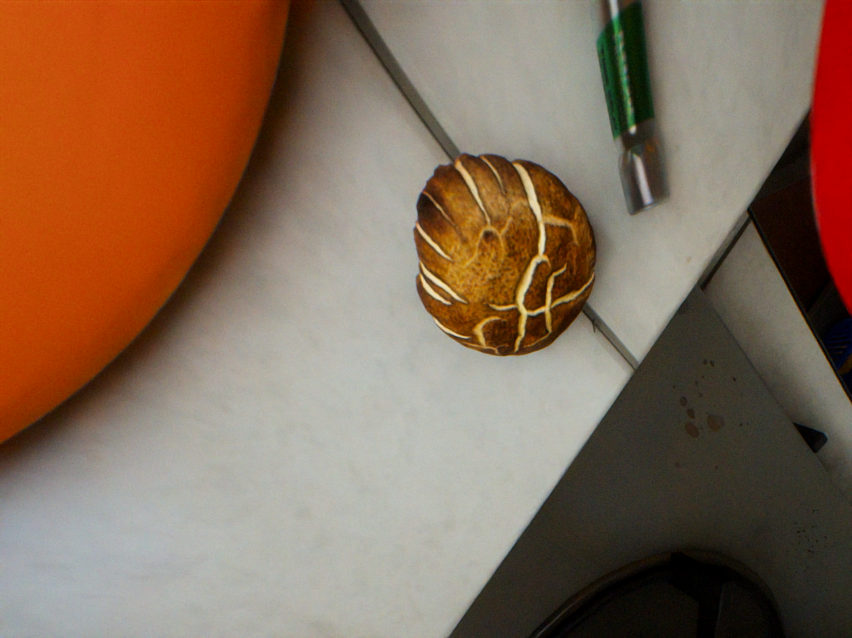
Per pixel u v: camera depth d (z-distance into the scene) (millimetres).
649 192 141
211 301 115
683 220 161
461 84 125
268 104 104
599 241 150
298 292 120
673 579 261
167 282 104
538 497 168
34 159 96
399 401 137
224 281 115
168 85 98
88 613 124
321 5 114
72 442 114
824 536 328
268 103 104
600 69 134
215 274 114
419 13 120
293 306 120
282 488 130
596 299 155
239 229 114
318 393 127
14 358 101
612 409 217
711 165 160
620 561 248
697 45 149
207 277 114
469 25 124
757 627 322
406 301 130
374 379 132
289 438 127
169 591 127
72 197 97
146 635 129
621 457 227
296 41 113
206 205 103
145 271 102
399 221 125
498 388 149
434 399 141
